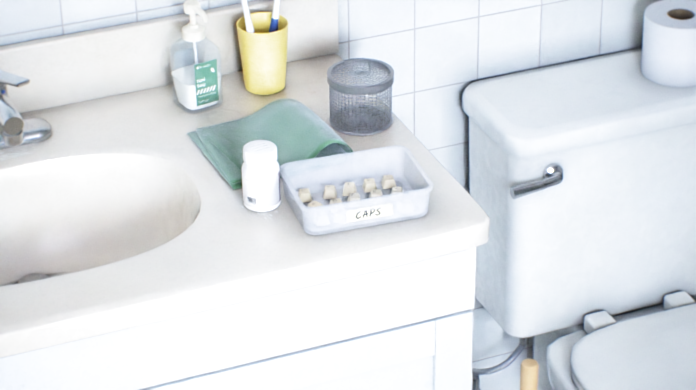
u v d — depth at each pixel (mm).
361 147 2569
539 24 2968
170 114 2662
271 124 2592
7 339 2197
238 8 2728
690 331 2911
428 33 2897
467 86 2939
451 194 2456
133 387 2347
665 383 2795
